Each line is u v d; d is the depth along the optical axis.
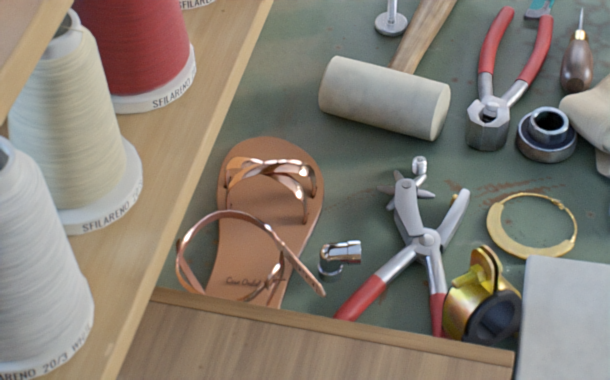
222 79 0.805
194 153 0.761
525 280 1.093
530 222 1.160
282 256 1.003
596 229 1.157
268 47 1.309
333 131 1.231
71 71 0.666
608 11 1.364
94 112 0.688
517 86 1.255
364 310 1.088
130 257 0.707
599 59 1.312
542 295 1.079
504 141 1.221
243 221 1.139
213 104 0.790
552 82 1.286
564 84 1.260
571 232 1.154
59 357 0.653
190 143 0.767
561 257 1.134
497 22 1.325
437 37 1.327
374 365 0.809
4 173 0.596
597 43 1.328
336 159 1.206
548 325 1.058
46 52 0.660
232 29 0.837
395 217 1.155
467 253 1.134
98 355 0.663
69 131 0.684
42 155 0.691
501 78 1.288
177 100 0.791
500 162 1.210
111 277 0.697
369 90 1.203
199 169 0.767
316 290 0.985
